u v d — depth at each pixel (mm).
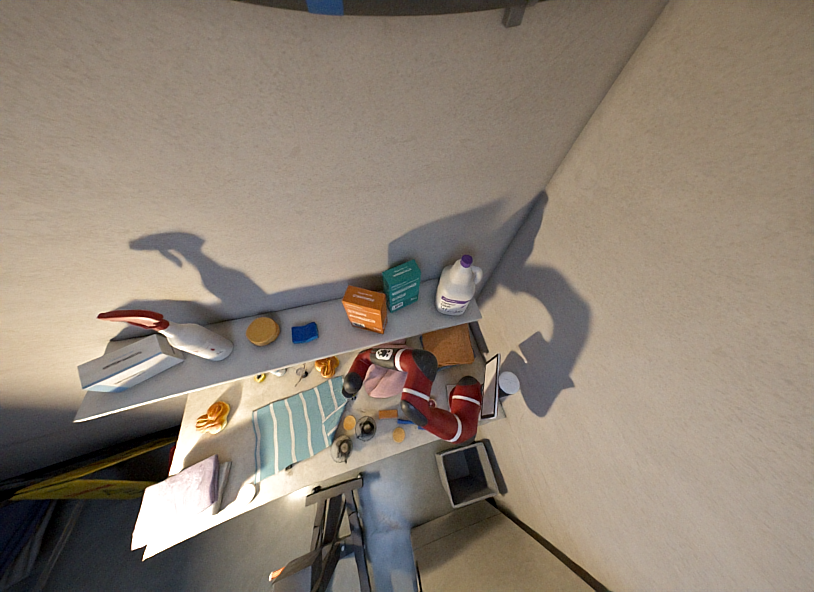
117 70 400
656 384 617
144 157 479
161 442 1867
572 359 832
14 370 927
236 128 464
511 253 1039
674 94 516
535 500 1277
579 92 588
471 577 1137
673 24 517
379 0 348
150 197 534
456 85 495
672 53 518
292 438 1266
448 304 942
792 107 424
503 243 1017
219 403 1292
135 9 364
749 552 573
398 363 883
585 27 499
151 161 485
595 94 605
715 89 476
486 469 1663
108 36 378
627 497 770
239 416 1306
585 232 701
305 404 1343
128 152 471
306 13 382
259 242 681
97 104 424
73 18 368
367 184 615
